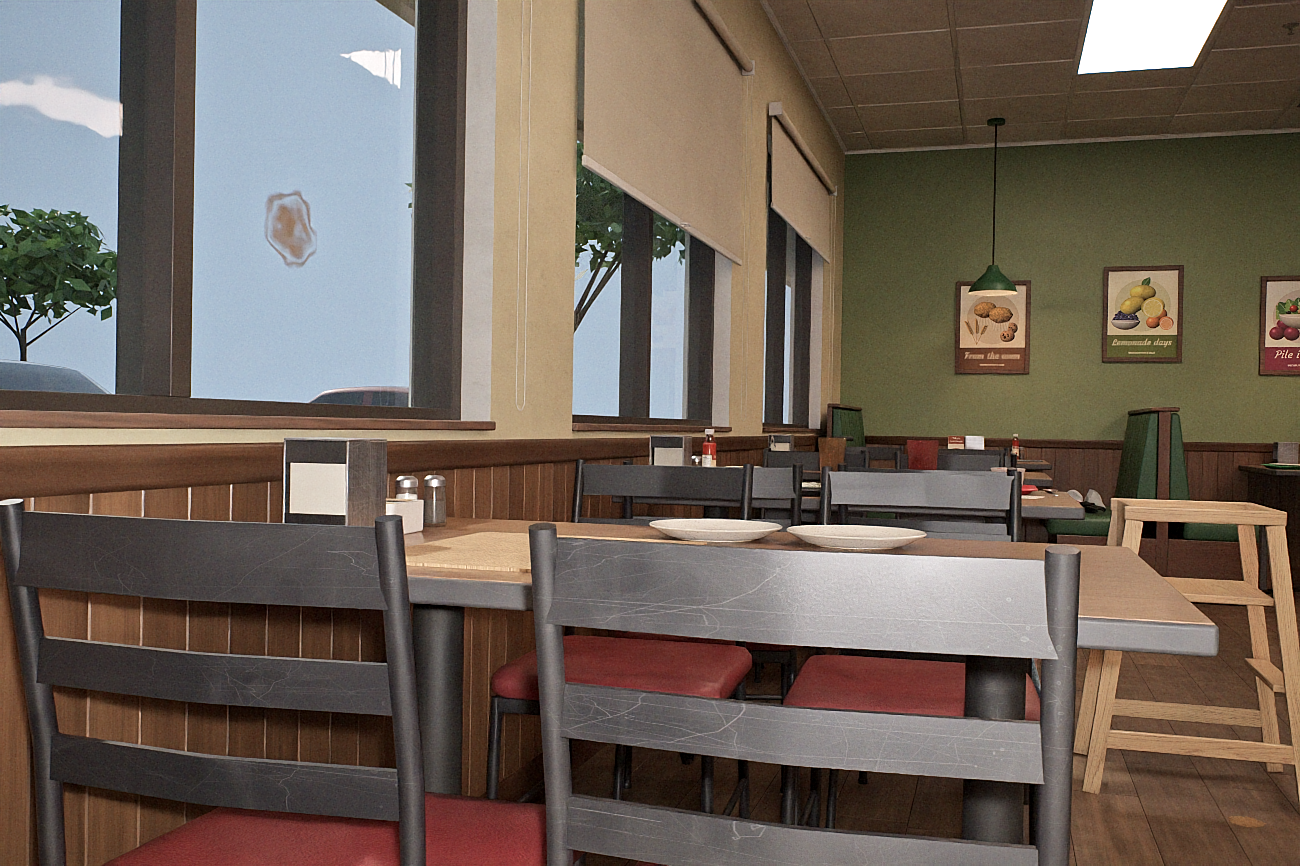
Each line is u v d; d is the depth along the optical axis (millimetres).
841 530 1825
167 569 930
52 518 972
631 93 3316
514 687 2005
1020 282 7615
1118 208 7463
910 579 764
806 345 7090
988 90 6489
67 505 1367
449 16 2482
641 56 3403
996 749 774
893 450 5719
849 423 7192
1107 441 7468
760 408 5333
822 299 7107
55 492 1340
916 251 7826
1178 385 7365
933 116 7044
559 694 858
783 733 802
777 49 5554
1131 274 7438
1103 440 7476
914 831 2623
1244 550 3155
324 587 903
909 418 7843
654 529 1948
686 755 3123
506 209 2567
